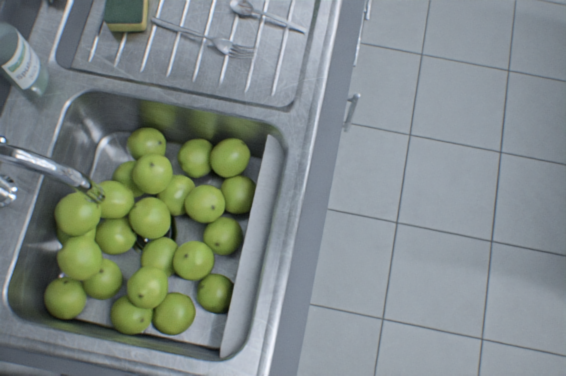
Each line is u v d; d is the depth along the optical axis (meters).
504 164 1.899
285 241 0.898
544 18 2.056
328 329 1.741
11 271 0.881
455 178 1.883
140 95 0.963
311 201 0.921
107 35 1.001
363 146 1.907
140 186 0.973
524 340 1.743
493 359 1.726
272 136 0.992
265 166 0.978
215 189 0.993
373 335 1.739
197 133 1.050
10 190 0.902
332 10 1.014
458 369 1.716
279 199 0.918
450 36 2.029
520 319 1.760
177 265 0.956
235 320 0.906
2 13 0.965
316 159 0.941
